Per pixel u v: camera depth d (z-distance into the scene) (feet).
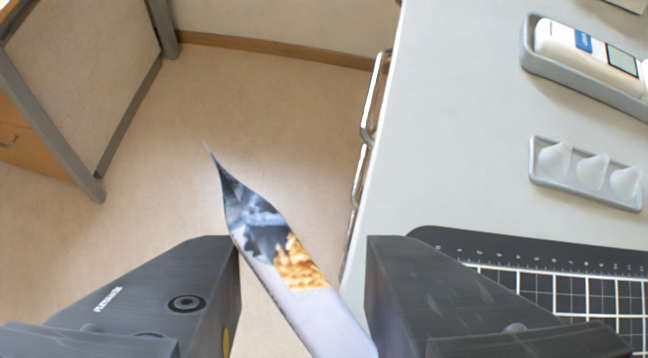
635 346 0.705
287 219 4.089
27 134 3.296
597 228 0.845
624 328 0.726
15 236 3.977
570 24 1.161
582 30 1.152
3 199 4.184
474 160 0.925
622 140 0.957
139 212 4.121
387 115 0.979
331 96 4.747
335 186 4.244
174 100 4.752
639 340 0.710
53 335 0.203
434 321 0.277
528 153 0.934
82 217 4.091
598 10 1.213
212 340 0.301
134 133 4.555
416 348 0.246
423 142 0.946
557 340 0.203
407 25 1.120
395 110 0.985
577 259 0.804
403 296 0.314
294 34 4.731
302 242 3.985
